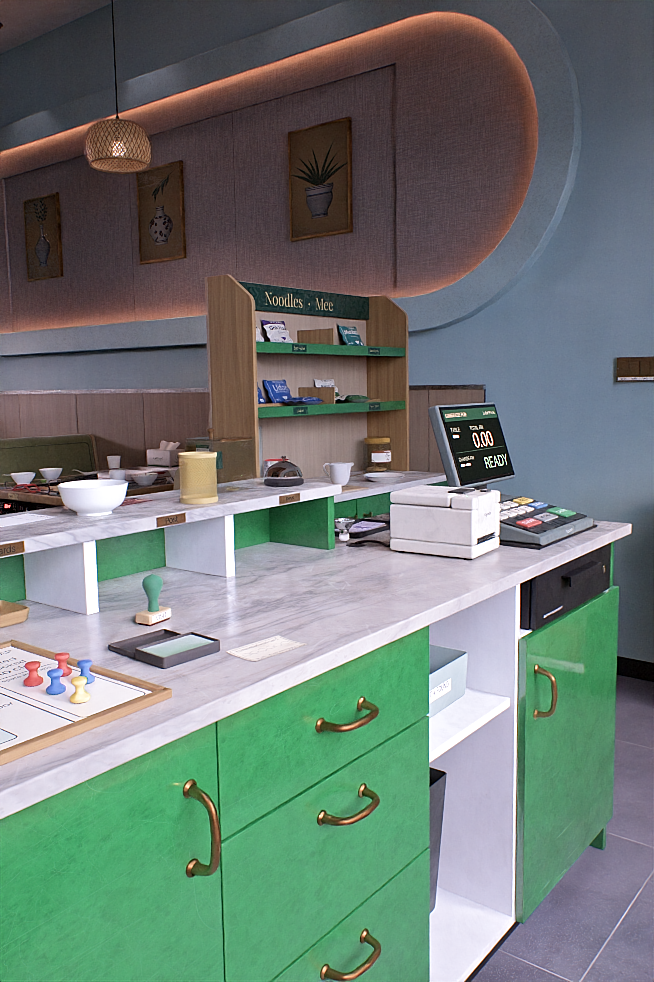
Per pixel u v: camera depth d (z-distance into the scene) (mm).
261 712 1036
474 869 1777
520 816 1706
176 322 4747
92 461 5361
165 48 4667
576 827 1942
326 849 1163
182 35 4577
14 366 5912
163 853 921
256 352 2907
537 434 3558
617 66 3200
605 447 3384
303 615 1282
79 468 5275
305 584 1480
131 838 883
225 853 1000
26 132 5421
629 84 3180
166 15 4636
